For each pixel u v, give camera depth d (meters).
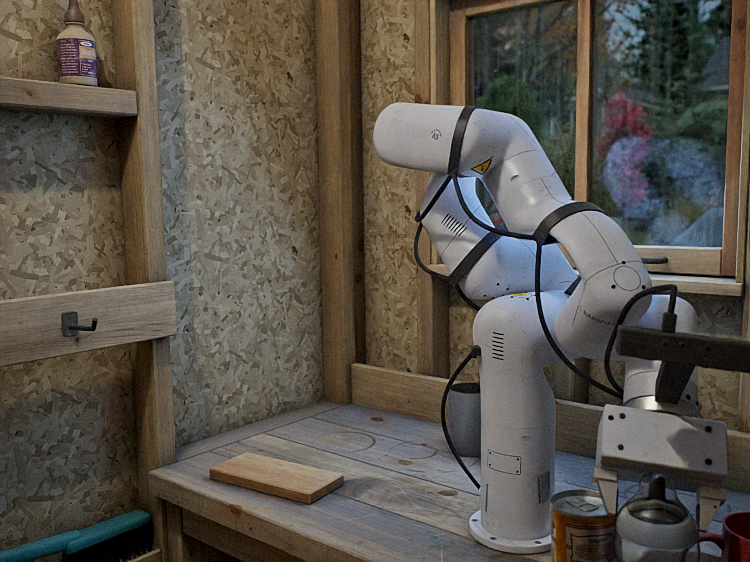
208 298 1.359
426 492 1.106
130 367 1.245
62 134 1.128
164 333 1.194
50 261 1.127
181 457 1.272
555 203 0.857
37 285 1.114
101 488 1.218
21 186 1.086
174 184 1.287
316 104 1.539
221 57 1.346
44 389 1.133
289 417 1.491
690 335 0.679
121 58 1.169
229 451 1.298
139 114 1.156
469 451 1.251
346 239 1.543
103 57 1.171
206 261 1.351
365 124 1.591
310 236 1.551
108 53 1.177
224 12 1.345
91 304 1.094
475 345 0.932
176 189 1.291
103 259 1.194
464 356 1.487
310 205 1.545
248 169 1.412
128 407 1.247
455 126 0.881
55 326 1.054
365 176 1.606
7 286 1.080
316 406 1.565
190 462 1.247
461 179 1.026
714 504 0.729
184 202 1.306
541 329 0.897
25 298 1.022
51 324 1.049
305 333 1.559
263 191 1.444
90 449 1.199
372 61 1.561
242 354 1.431
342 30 1.492
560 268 0.991
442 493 1.102
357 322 1.627
